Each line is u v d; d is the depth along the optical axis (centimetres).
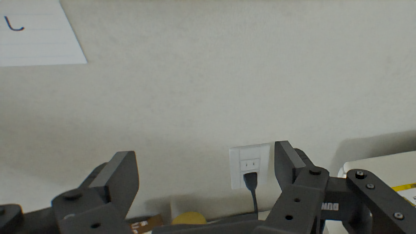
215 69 35.4
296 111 44.7
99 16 27.7
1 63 28.2
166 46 31.6
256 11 31.5
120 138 39.2
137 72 32.9
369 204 9.8
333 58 39.1
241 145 47.0
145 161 43.7
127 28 29.2
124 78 33.0
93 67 31.1
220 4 29.9
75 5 26.5
